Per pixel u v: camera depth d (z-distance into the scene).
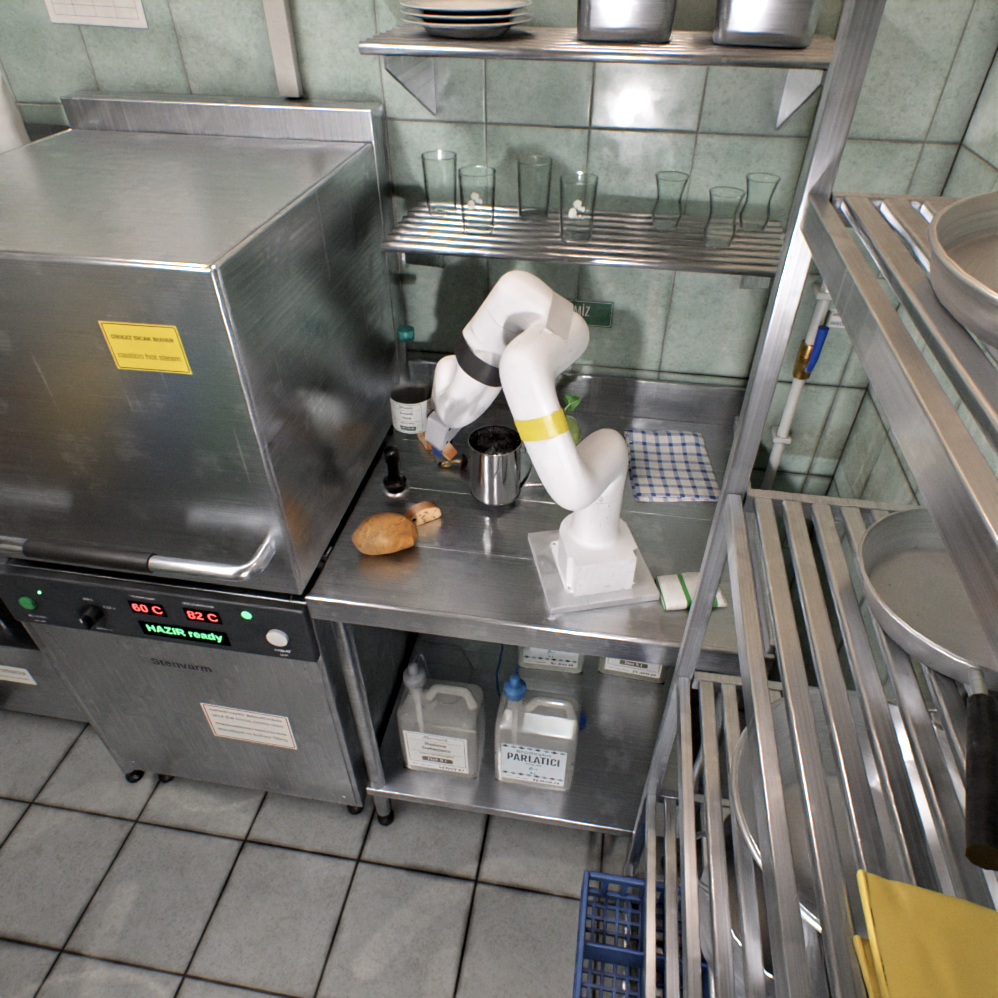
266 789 1.752
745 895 0.825
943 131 1.233
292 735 1.548
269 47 1.320
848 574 0.730
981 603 0.276
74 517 1.181
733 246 1.246
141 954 1.580
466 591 1.248
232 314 0.899
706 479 1.491
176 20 1.317
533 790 1.694
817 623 0.678
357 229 1.288
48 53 1.391
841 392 1.577
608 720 1.843
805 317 1.482
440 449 1.330
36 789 1.876
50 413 1.038
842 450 1.672
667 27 1.041
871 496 1.470
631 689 1.918
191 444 1.032
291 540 1.152
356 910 1.652
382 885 1.695
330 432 1.265
